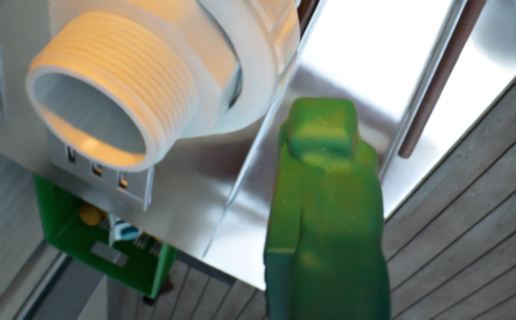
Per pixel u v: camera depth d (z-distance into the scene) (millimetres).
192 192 351
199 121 166
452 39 187
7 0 282
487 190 1657
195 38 148
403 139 224
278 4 163
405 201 1819
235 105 175
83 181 393
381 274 85
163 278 1187
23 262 1432
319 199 98
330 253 88
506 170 1578
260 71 162
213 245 393
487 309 2135
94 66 132
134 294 3298
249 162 308
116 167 155
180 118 151
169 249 1010
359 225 95
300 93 259
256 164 307
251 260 391
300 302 79
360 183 104
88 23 143
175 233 400
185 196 357
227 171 321
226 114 179
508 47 210
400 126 254
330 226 95
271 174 310
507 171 1579
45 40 294
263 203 333
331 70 244
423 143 257
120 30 142
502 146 1520
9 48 311
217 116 165
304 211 95
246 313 2902
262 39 156
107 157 157
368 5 216
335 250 89
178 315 3299
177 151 324
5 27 298
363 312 78
